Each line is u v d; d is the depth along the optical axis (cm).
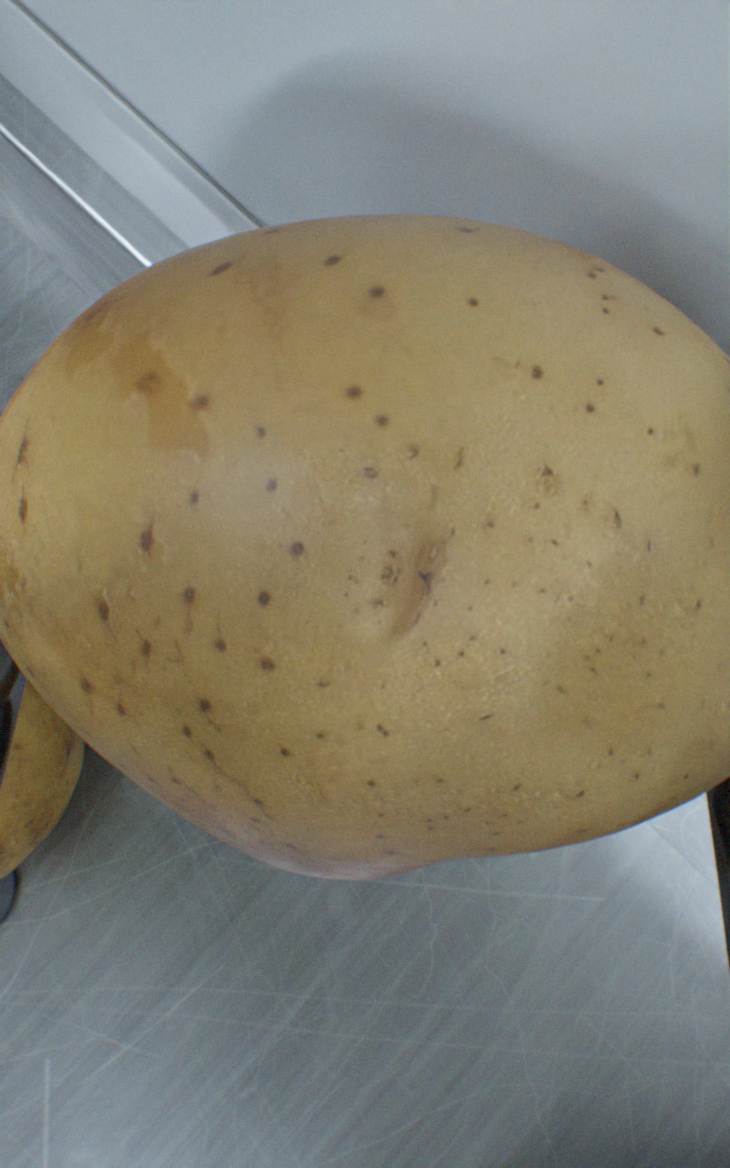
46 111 29.0
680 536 9.7
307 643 9.7
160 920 33.6
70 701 11.4
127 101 23.8
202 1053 32.9
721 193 12.1
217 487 9.7
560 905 34.5
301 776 10.4
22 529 10.9
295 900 34.0
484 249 10.2
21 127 29.1
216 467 9.7
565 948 34.2
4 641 12.1
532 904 34.4
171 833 34.2
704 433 9.9
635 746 10.0
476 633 9.4
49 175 28.9
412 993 33.7
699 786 10.6
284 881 34.1
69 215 30.4
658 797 10.5
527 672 9.6
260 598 9.7
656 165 12.5
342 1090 33.0
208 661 10.0
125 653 10.4
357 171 18.2
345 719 9.9
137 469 10.0
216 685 10.1
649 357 9.9
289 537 9.5
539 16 12.1
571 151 13.5
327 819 10.8
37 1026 32.8
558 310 9.9
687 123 11.6
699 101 11.2
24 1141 32.1
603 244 14.5
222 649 9.9
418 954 33.9
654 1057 33.7
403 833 10.8
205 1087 32.7
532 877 34.6
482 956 34.0
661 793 10.4
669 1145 33.2
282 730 10.1
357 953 33.8
